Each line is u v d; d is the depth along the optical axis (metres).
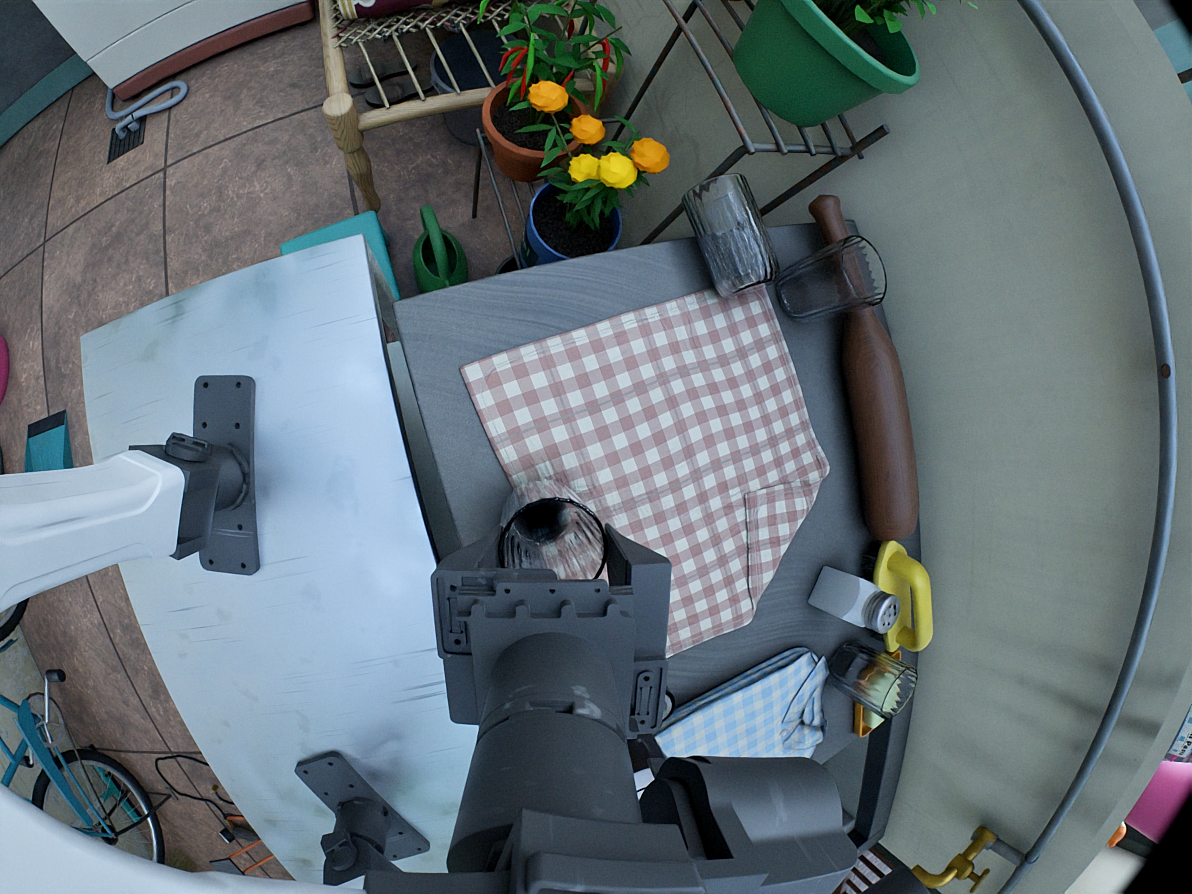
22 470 0.809
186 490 0.240
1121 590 0.146
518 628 0.183
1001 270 0.268
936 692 0.408
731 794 0.094
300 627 0.386
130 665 0.868
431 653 0.408
